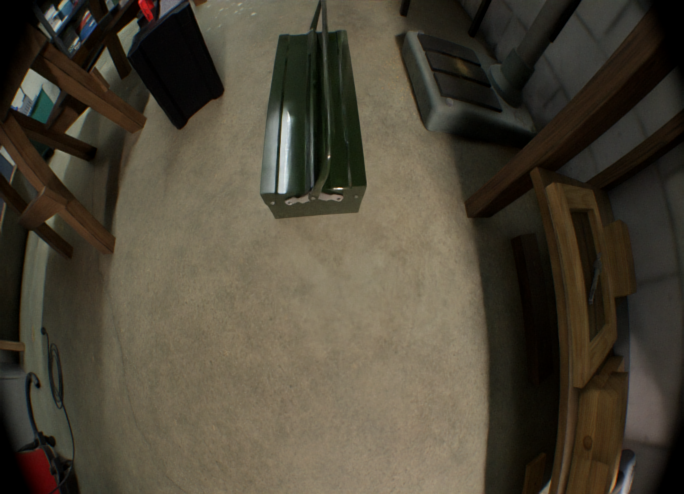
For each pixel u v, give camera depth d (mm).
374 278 410
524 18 429
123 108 367
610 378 123
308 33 442
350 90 384
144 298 368
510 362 380
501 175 324
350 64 404
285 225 424
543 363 343
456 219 449
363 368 372
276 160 340
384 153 475
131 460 263
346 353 377
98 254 376
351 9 634
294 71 399
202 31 600
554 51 354
